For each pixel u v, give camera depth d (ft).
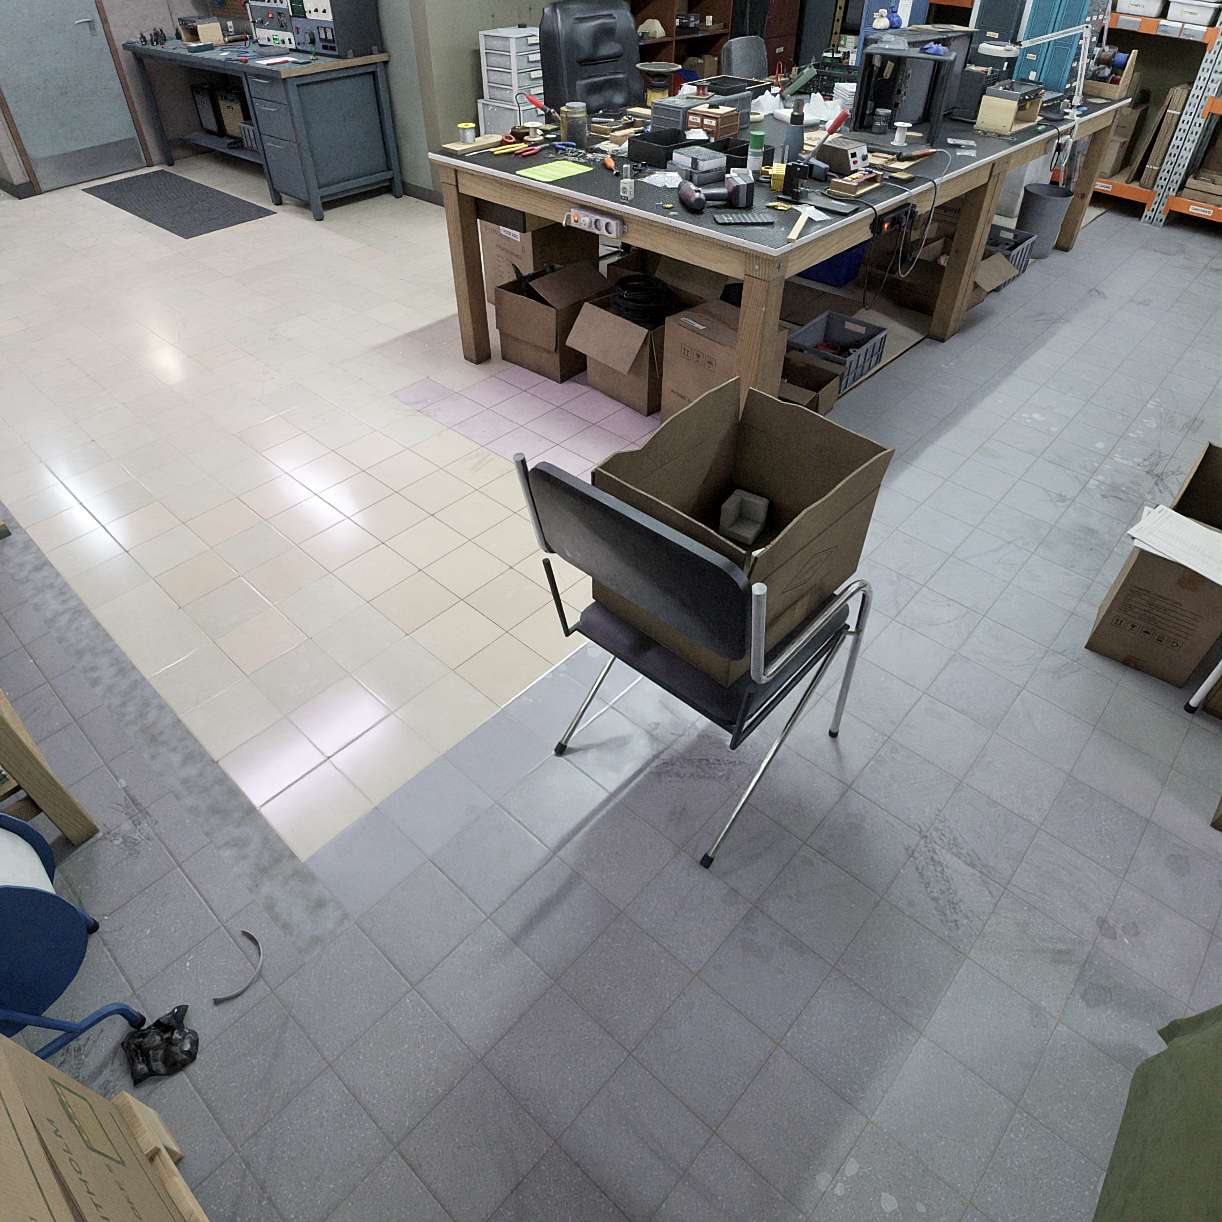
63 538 8.384
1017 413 10.480
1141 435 10.136
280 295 13.189
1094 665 7.142
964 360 11.599
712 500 6.189
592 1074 4.679
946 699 6.843
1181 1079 3.857
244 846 5.757
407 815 5.973
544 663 7.120
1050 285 13.895
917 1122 4.480
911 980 5.091
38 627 7.388
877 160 9.290
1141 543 6.473
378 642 7.291
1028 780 6.231
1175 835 5.854
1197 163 17.046
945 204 14.669
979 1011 4.940
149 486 9.095
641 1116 4.514
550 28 11.300
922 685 6.959
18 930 3.975
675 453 5.471
